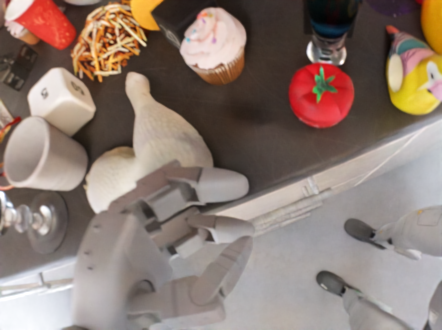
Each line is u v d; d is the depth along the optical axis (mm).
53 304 1235
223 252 169
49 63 413
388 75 245
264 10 323
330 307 935
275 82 291
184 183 186
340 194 1041
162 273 193
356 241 978
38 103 296
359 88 265
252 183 269
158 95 326
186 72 325
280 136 274
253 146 278
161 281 191
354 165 461
